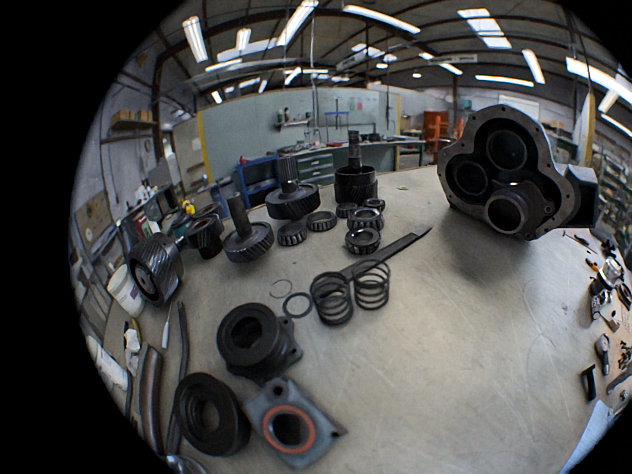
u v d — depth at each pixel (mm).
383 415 180
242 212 376
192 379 133
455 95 7151
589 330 194
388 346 274
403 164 4990
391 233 547
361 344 277
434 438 142
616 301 203
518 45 2432
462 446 122
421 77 8070
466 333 280
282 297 352
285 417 144
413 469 104
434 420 166
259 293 356
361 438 151
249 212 701
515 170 405
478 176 608
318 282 378
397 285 384
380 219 555
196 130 3550
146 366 99
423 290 370
